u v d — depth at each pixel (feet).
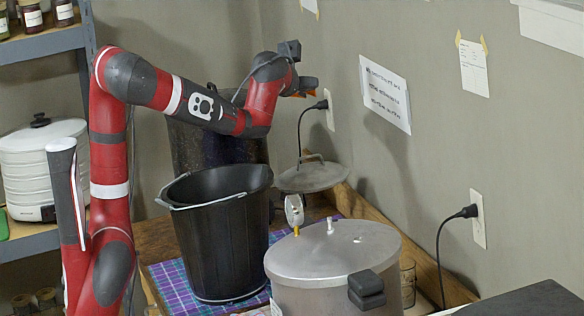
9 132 14.499
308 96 14.242
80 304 10.434
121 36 15.461
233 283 11.364
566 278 8.419
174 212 11.362
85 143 14.415
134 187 15.844
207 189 12.046
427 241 11.056
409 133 11.036
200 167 12.894
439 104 10.218
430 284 10.829
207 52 15.819
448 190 10.337
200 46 15.779
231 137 12.830
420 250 11.050
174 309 11.560
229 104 10.879
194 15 15.687
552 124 8.247
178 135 12.950
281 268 9.166
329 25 12.951
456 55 9.687
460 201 10.111
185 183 11.924
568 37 7.737
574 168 8.039
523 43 8.479
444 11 9.782
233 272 11.328
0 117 15.196
